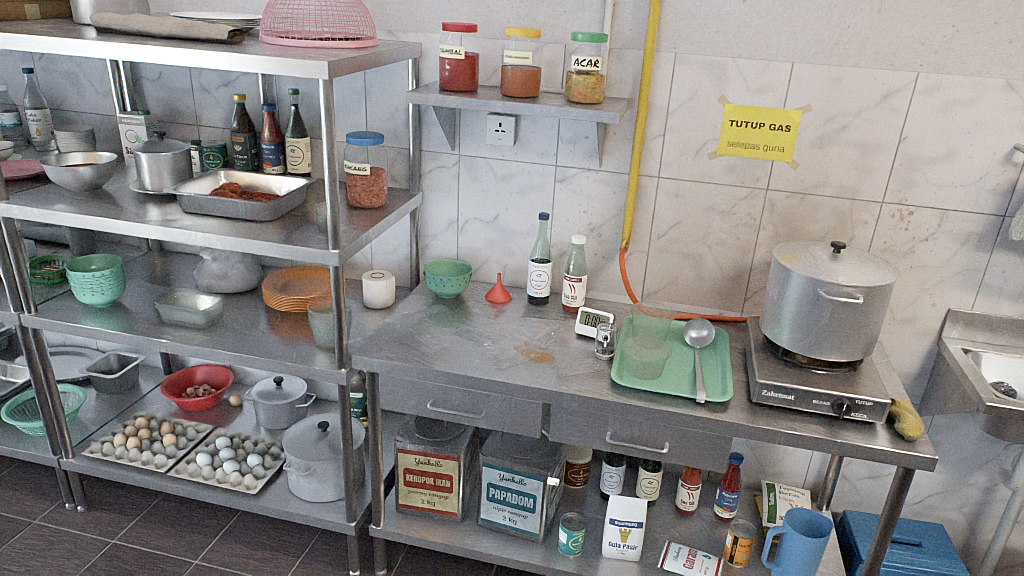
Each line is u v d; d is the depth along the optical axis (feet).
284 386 8.061
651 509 7.234
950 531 7.353
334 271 5.643
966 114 5.812
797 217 6.461
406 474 6.760
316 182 7.265
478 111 6.777
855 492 7.435
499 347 6.165
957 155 5.948
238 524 7.615
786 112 6.123
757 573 6.521
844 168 6.199
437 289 6.878
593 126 6.573
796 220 6.473
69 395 8.403
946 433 6.943
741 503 7.394
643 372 5.890
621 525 6.414
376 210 6.539
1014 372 6.279
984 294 6.339
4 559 7.010
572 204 6.922
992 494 7.081
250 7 6.905
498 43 6.482
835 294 5.174
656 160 6.560
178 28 5.596
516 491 6.536
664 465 7.867
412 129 6.834
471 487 7.153
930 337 6.606
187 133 7.636
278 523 7.661
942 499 7.231
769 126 6.205
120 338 6.459
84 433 7.760
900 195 6.178
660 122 6.417
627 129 6.511
